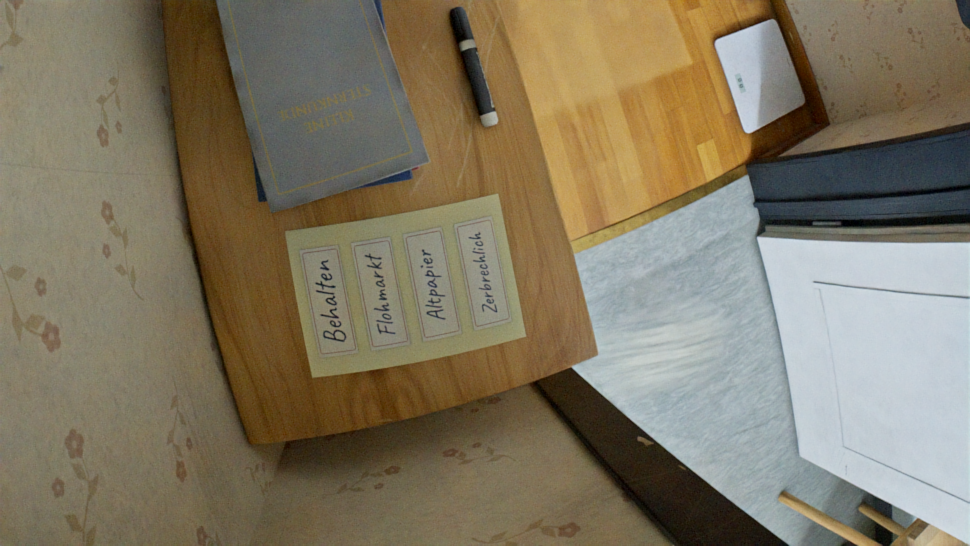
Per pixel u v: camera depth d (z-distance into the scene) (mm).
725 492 803
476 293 411
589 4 1329
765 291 1041
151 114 418
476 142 466
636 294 1049
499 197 447
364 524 274
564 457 315
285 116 378
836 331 775
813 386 823
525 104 481
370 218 435
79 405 178
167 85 478
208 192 434
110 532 139
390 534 256
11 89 224
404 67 489
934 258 536
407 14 509
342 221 433
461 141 466
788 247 967
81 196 266
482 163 459
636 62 1275
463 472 333
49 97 261
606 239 1099
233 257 413
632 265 1077
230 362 375
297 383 372
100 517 140
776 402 907
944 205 548
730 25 1331
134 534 153
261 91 384
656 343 999
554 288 416
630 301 1042
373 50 402
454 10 492
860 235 760
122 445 192
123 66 383
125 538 145
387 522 273
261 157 366
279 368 376
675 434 894
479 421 425
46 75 264
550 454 327
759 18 1346
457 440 395
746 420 893
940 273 516
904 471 467
